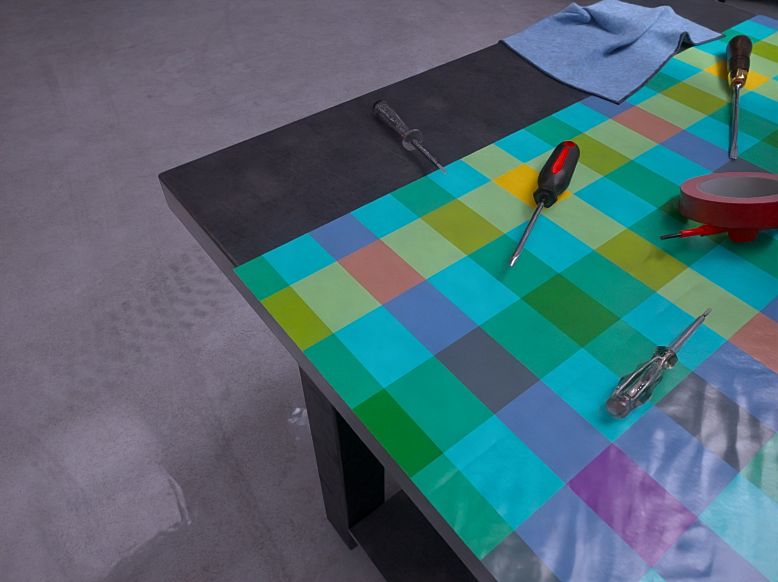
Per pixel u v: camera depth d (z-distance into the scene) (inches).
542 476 14.85
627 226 21.36
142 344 55.59
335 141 25.01
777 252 20.48
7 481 46.36
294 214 21.75
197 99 85.98
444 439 15.53
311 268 19.80
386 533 38.37
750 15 34.02
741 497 14.51
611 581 13.18
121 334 56.38
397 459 15.14
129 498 45.49
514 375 16.92
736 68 27.87
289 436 49.17
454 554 37.50
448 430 15.71
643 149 24.69
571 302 18.84
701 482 14.77
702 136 25.38
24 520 44.30
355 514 37.84
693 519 14.13
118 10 107.02
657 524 14.05
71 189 71.47
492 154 24.37
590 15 32.66
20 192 71.02
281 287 19.20
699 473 14.93
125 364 54.02
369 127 25.76
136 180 72.76
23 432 49.27
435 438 15.55
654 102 27.28
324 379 17.53
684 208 20.77
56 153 76.55
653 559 13.50
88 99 85.79
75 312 58.22
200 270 62.27
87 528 43.92
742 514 14.22
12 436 49.01
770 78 28.90
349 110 26.71
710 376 16.94
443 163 23.98
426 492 14.55
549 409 16.17
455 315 18.44
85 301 59.21
